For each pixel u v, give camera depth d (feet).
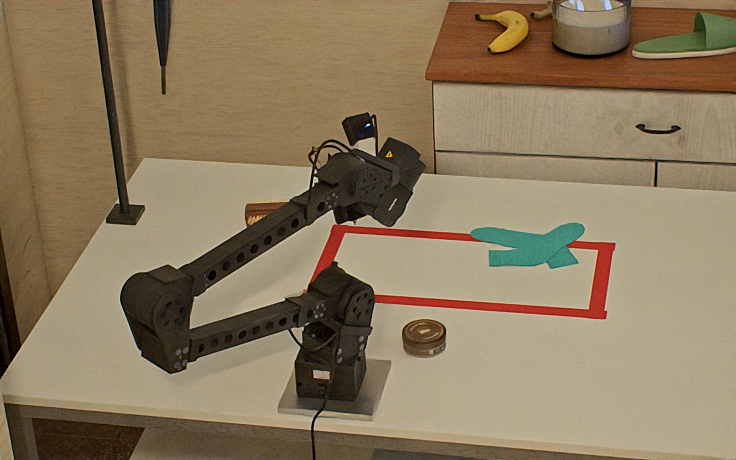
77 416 9.309
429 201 10.864
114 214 10.828
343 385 8.989
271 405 9.090
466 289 9.968
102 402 9.185
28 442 9.500
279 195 11.019
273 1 12.142
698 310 9.671
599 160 11.099
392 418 8.944
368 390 9.101
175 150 12.919
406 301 9.888
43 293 13.650
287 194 11.026
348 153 8.741
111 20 12.452
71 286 10.196
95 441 12.974
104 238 10.658
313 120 12.575
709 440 8.665
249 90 12.543
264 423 9.029
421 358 9.395
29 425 9.499
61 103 12.887
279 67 12.402
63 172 13.201
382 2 11.996
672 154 10.982
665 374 9.164
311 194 8.533
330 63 12.312
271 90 12.510
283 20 12.204
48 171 13.221
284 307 8.659
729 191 11.044
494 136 11.145
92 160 13.098
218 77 12.534
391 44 12.149
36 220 13.416
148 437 11.745
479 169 11.289
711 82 10.654
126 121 12.866
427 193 10.953
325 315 8.838
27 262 13.276
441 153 11.280
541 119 11.021
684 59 10.914
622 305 9.750
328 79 12.381
